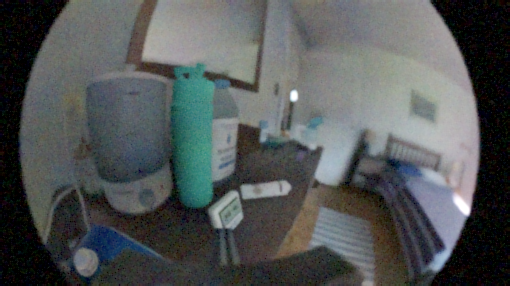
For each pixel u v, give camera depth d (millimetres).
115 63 210
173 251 135
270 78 943
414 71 814
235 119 313
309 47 1776
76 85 127
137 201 170
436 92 578
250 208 261
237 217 210
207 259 138
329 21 1086
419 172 797
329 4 772
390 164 1242
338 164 1727
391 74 1131
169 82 385
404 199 634
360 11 647
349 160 1841
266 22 709
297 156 564
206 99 191
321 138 1823
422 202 409
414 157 1058
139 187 171
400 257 384
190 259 131
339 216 1168
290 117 6056
